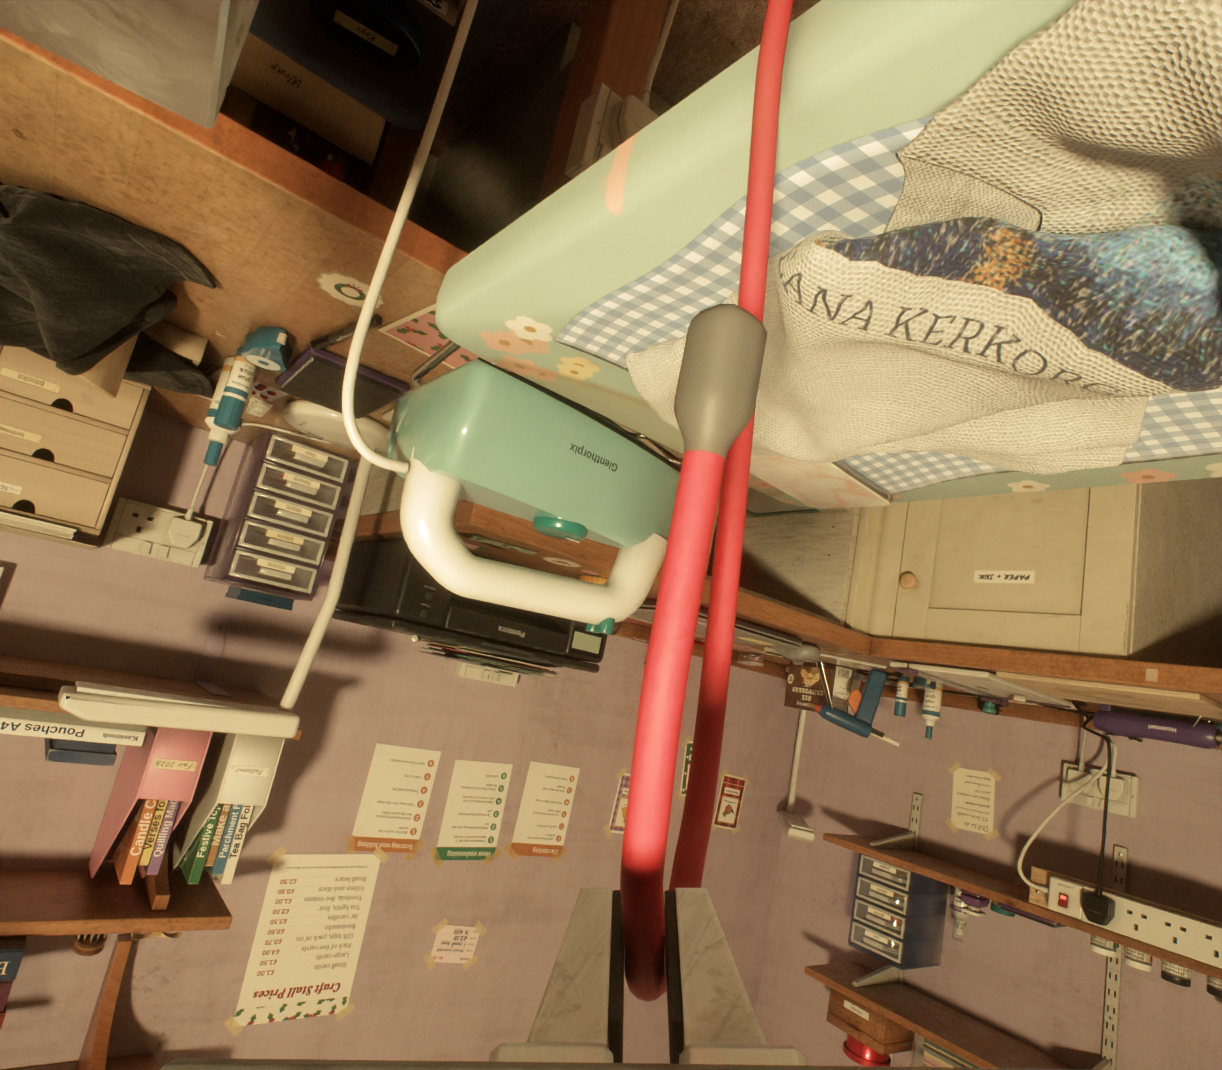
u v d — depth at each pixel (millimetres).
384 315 701
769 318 301
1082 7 160
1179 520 1381
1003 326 249
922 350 265
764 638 1383
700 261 287
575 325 360
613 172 272
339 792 1458
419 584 1151
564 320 359
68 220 591
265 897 1368
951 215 232
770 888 2226
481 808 1645
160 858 1096
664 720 115
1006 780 1822
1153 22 154
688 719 2043
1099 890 1383
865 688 1697
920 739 2017
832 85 198
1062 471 382
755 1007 2168
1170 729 1347
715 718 183
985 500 1457
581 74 764
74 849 1199
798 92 205
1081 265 219
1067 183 208
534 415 474
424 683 1574
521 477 481
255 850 1362
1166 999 1482
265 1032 1363
